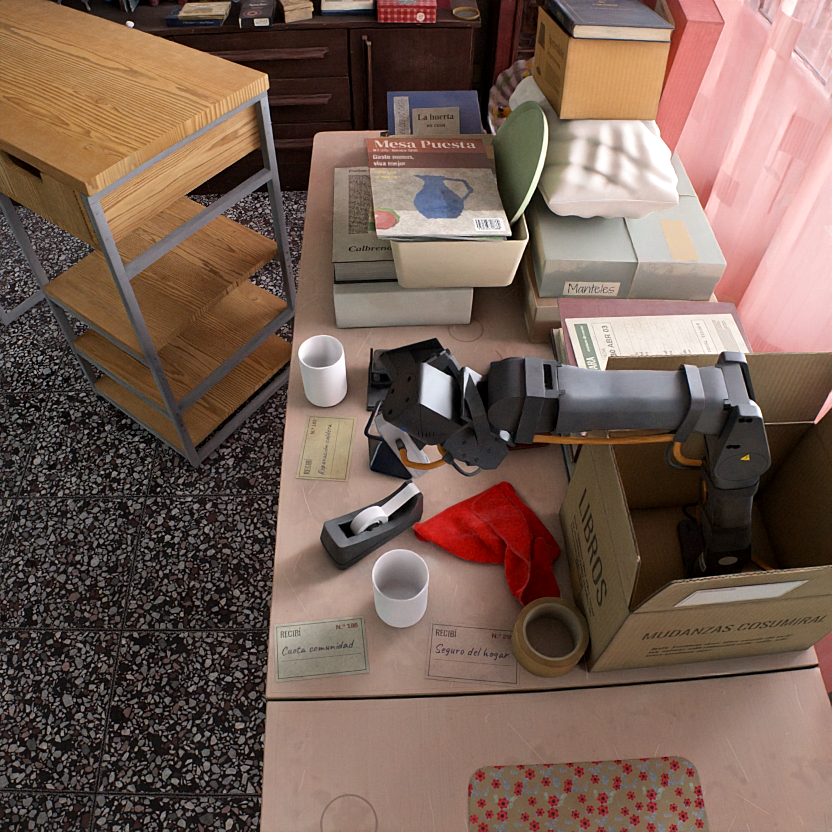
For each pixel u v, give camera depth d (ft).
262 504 6.497
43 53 5.203
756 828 2.775
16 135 4.459
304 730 3.010
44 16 5.647
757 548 3.565
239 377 7.125
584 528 3.204
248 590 5.988
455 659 3.217
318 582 3.435
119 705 5.352
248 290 6.985
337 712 3.062
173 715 5.328
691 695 3.123
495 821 2.799
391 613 3.138
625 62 3.581
